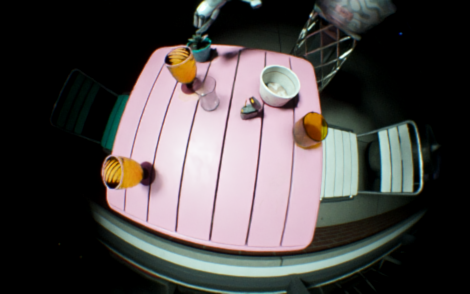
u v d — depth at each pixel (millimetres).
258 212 306
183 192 315
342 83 1292
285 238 287
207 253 490
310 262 455
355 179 582
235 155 340
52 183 449
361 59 1495
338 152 621
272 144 348
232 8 1573
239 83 393
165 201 307
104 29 1878
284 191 319
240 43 1384
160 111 368
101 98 1210
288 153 343
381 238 441
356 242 484
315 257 462
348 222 897
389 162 398
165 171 327
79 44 1933
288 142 350
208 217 301
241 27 1486
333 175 590
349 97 1243
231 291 398
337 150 623
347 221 905
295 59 430
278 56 429
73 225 301
